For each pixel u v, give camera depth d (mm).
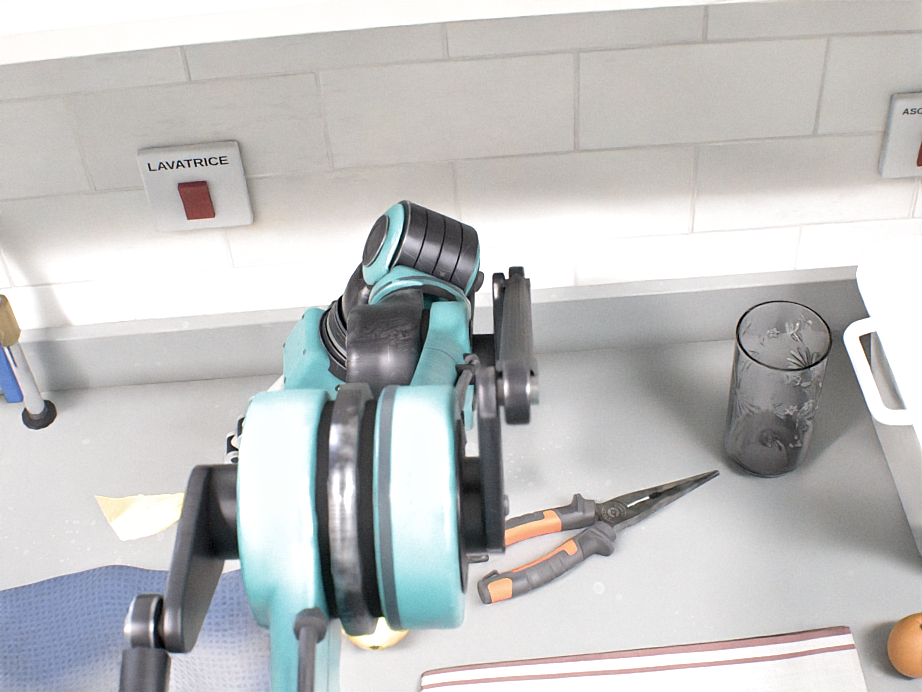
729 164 1152
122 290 1227
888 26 1053
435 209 1175
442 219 935
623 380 1256
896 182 1173
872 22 1050
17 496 1207
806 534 1127
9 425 1265
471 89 1084
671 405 1232
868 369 1035
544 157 1139
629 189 1168
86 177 1130
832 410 1216
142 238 1182
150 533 1169
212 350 1260
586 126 1116
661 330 1267
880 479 1160
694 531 1138
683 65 1075
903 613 1068
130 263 1203
